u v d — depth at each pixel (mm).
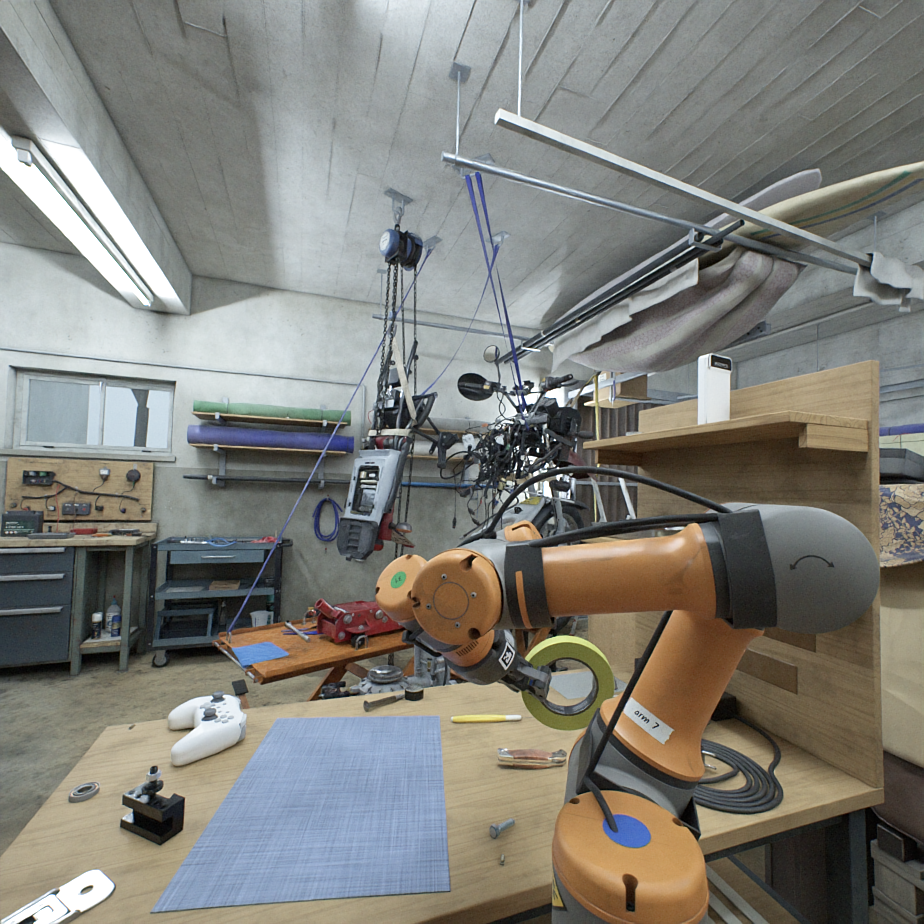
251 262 3451
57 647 2972
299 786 647
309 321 3978
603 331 3178
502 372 4581
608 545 322
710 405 888
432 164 2361
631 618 1957
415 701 921
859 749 704
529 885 496
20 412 3386
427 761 715
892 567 1309
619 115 2026
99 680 2964
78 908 461
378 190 2578
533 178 1923
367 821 582
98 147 2025
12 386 3338
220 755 719
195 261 3460
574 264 3353
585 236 2983
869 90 1896
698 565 289
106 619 3271
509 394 3073
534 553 320
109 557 3458
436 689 980
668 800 361
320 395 3995
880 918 1342
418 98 1966
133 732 780
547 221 2830
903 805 1268
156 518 3565
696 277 2480
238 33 1720
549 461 2983
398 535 2578
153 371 3579
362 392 4117
